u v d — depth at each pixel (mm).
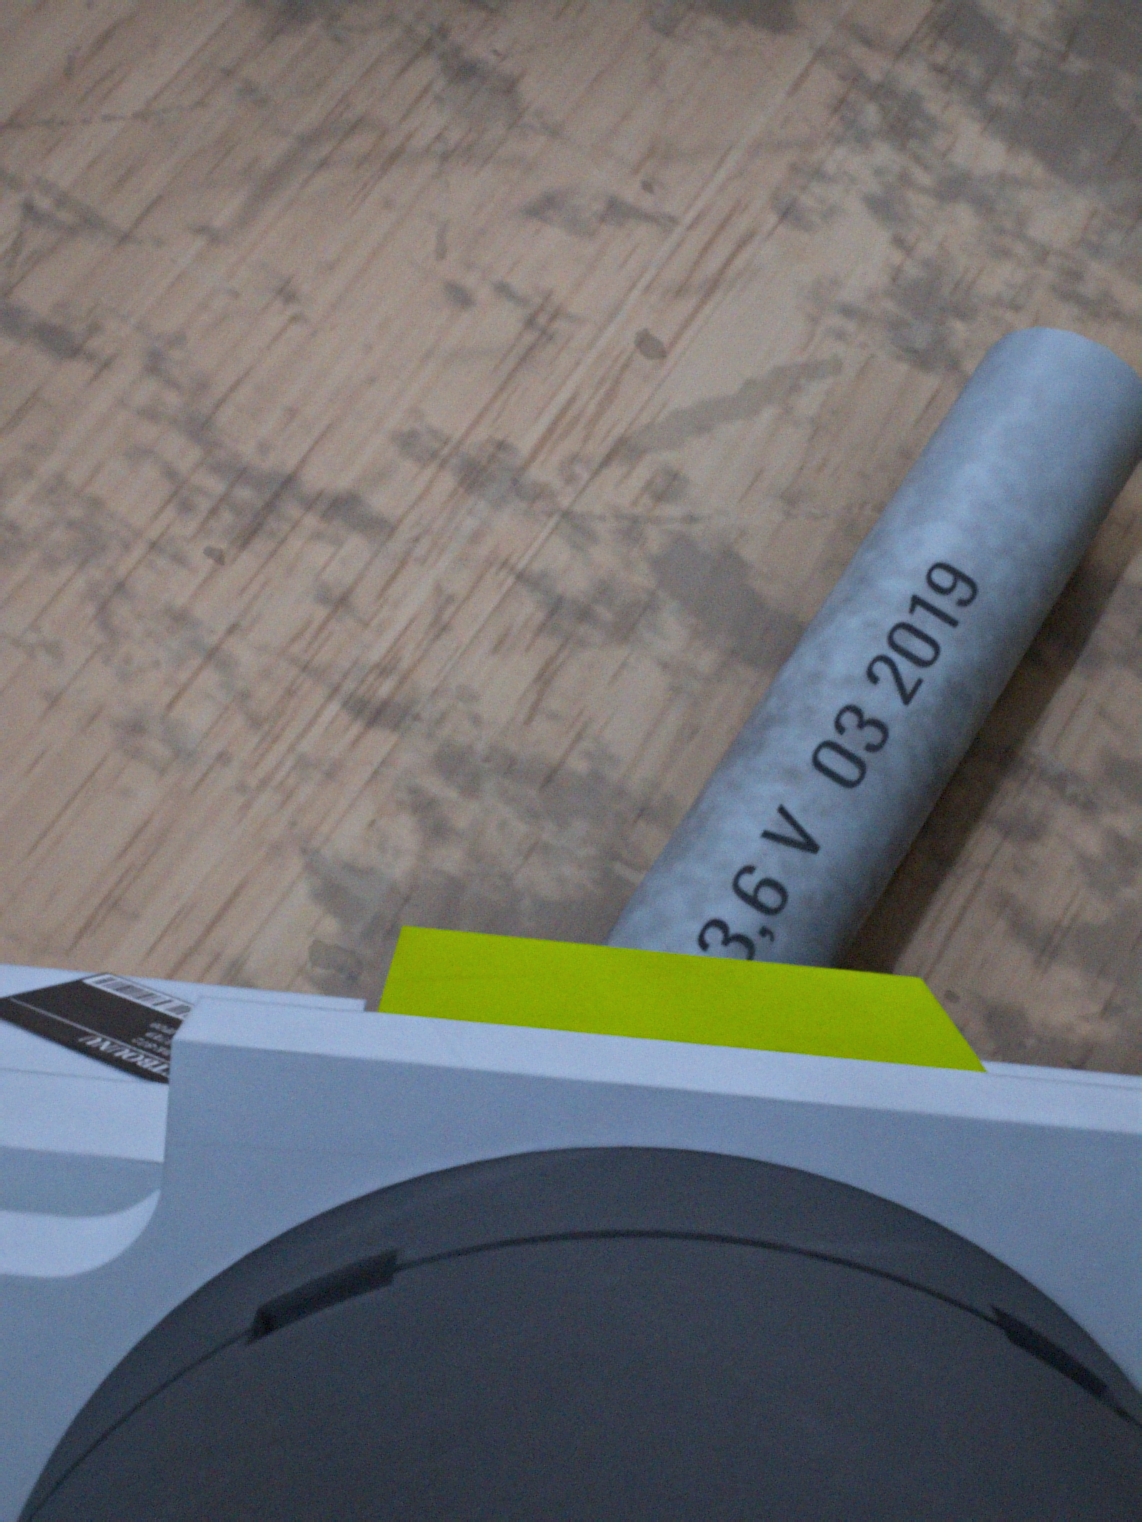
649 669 208
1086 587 217
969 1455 54
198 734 200
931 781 188
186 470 210
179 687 202
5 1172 84
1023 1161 74
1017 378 201
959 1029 198
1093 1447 60
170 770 199
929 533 193
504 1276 63
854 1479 51
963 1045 83
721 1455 51
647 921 179
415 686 205
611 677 207
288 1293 67
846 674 187
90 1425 70
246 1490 54
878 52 240
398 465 213
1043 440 197
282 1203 74
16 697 200
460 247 224
